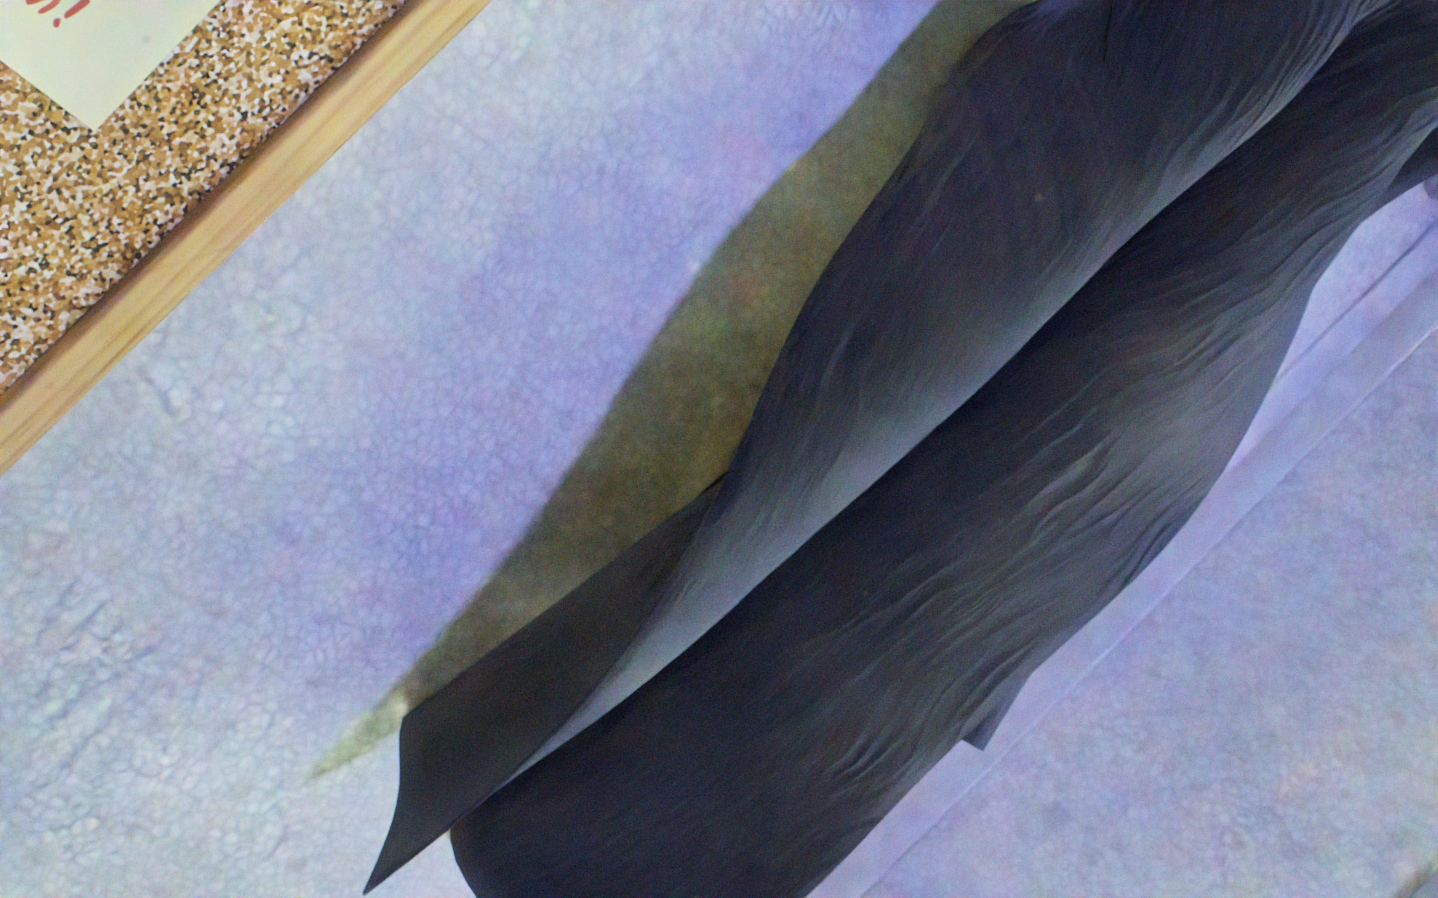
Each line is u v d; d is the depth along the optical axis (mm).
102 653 723
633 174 738
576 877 775
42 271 628
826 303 712
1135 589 998
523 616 817
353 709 796
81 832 758
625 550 790
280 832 808
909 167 725
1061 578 784
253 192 646
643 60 716
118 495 695
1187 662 978
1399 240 987
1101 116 734
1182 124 739
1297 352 989
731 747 761
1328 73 780
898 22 766
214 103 629
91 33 598
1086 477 773
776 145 765
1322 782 935
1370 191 786
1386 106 777
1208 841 942
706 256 774
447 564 784
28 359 640
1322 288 975
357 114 651
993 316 725
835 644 761
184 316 674
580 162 724
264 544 736
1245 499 996
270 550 738
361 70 645
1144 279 769
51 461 676
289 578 749
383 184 688
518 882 774
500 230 721
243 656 756
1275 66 746
